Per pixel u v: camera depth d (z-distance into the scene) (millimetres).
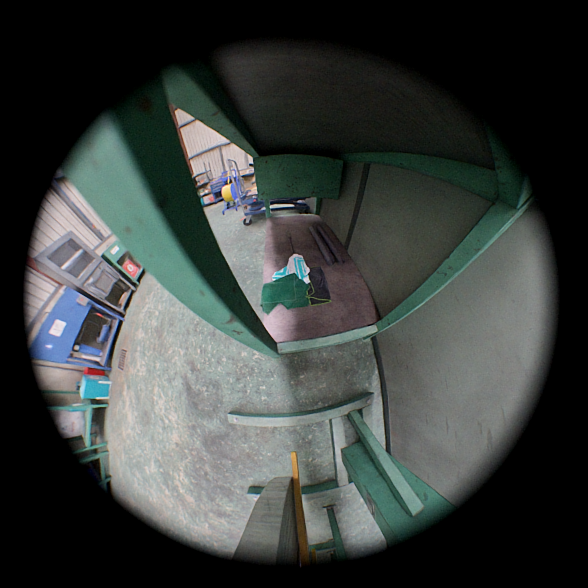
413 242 255
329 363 577
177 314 725
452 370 106
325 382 523
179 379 466
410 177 137
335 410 392
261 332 248
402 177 164
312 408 448
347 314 534
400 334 379
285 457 270
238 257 1017
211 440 279
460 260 87
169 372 474
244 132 87
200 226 62
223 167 2099
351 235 678
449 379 105
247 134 105
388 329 465
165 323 675
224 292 107
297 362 588
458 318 119
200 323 694
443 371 136
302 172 430
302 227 947
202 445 240
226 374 538
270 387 516
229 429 350
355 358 578
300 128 115
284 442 331
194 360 557
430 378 177
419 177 109
